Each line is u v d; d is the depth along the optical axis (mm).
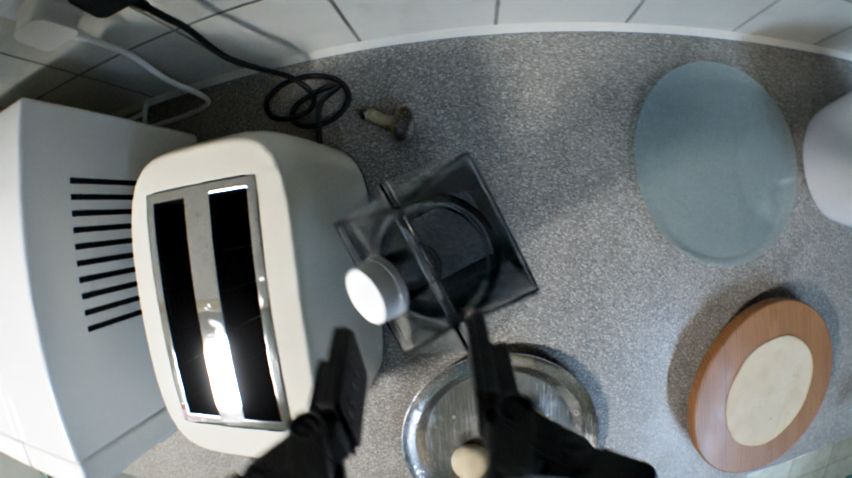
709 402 381
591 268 421
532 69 405
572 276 424
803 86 359
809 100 360
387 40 414
